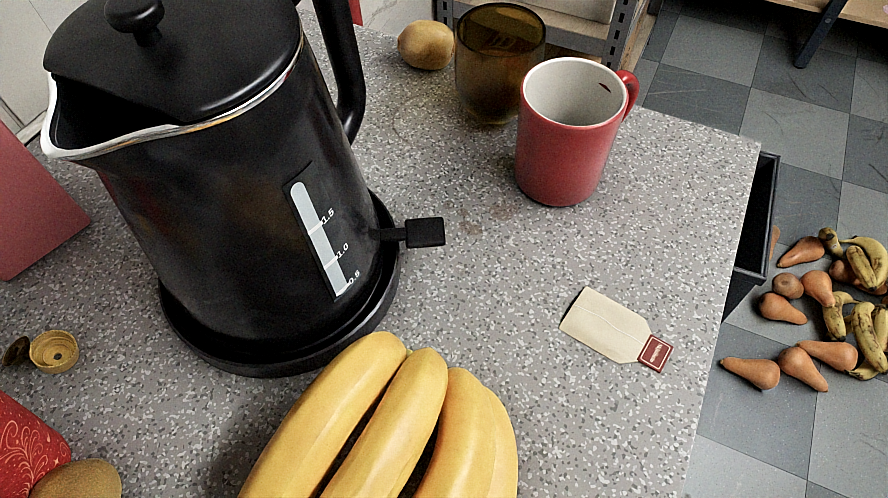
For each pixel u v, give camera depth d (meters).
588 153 0.425
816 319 1.421
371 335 0.337
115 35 0.261
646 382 0.397
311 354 0.388
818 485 1.207
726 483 1.212
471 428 0.315
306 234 0.323
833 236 1.385
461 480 0.296
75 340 0.404
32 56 0.515
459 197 0.491
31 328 0.427
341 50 0.399
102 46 0.259
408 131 0.535
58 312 0.434
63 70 0.257
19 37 0.500
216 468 0.369
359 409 0.309
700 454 1.245
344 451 0.374
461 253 0.459
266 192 0.287
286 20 0.273
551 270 0.449
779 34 2.044
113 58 0.255
